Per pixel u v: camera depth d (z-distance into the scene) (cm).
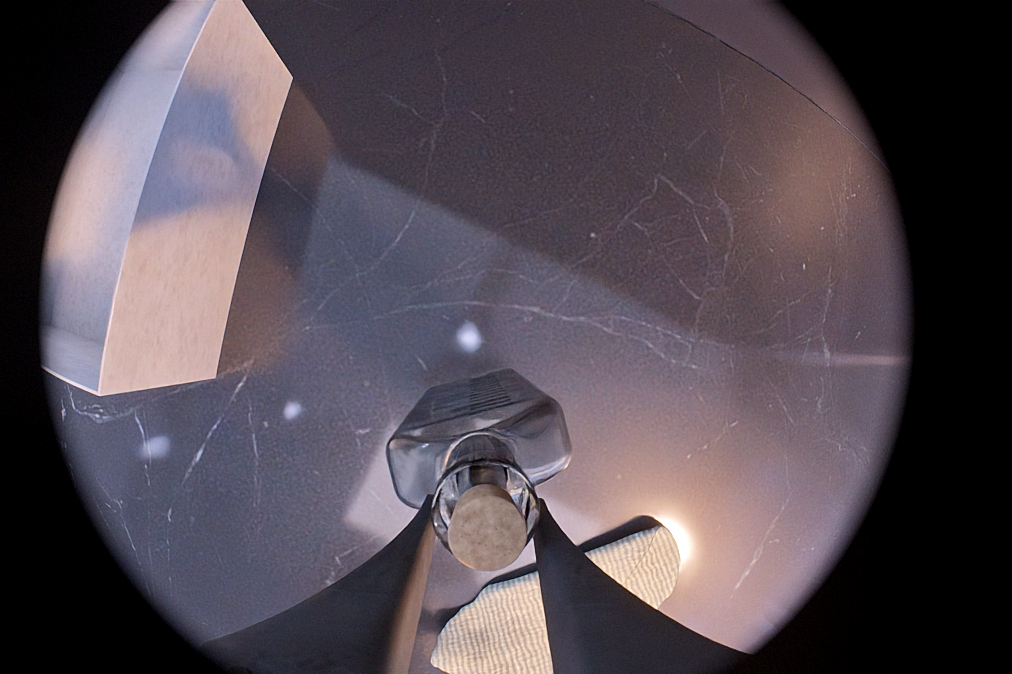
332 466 28.5
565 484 28.8
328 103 30.1
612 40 31.0
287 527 28.1
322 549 28.1
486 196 29.9
